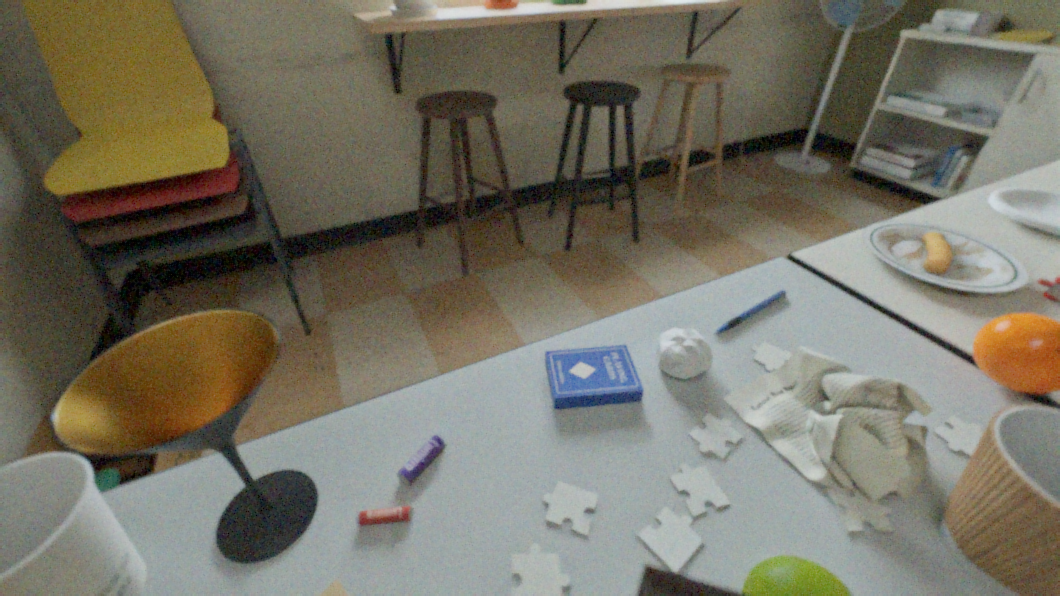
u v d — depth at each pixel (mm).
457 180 1776
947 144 2475
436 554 353
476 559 349
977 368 503
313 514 376
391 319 1718
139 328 1693
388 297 1829
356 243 2167
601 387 462
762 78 2775
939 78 2434
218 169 1361
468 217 2365
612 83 1977
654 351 529
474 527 369
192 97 1479
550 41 2085
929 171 2513
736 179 2736
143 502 389
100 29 1345
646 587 191
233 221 1411
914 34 2237
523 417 456
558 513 375
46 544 257
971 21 2151
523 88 2144
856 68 2789
